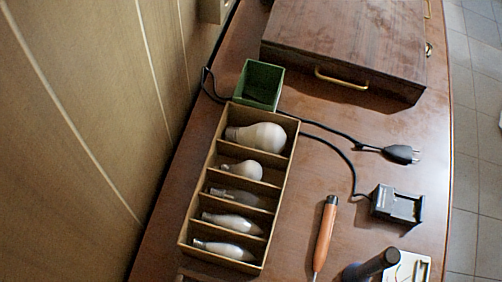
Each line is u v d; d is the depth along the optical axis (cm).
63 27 27.2
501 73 199.3
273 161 62.1
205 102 70.5
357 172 65.2
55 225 33.5
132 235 57.6
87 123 35.8
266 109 62.6
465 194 161.0
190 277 53.5
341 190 63.5
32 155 27.6
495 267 144.1
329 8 74.5
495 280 141.1
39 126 27.7
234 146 61.3
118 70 39.5
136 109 47.5
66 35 28.0
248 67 67.6
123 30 37.8
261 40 69.6
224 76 73.4
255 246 58.1
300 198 62.6
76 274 39.9
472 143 174.2
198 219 60.0
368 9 75.3
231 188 62.7
